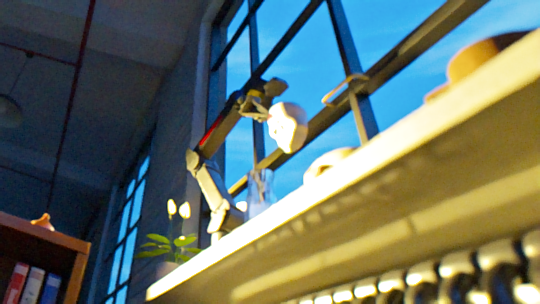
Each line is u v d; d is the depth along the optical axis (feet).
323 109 3.675
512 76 1.124
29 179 21.303
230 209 3.154
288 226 2.077
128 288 9.499
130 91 13.187
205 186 3.650
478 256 1.387
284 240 2.206
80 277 2.739
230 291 3.102
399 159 1.464
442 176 1.463
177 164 7.296
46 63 13.432
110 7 10.729
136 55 10.761
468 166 1.388
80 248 2.855
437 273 1.499
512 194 1.423
